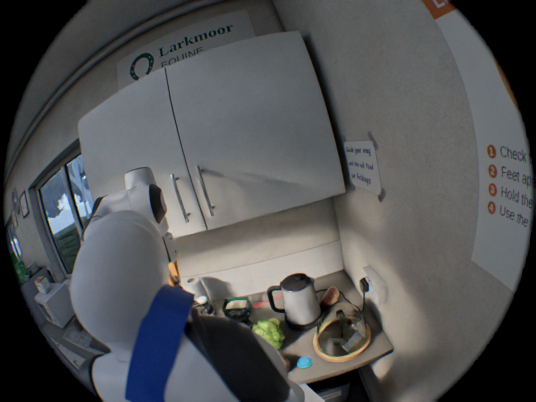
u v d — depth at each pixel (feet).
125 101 2.032
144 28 2.469
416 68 0.778
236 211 2.368
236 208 2.361
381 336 1.940
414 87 0.872
